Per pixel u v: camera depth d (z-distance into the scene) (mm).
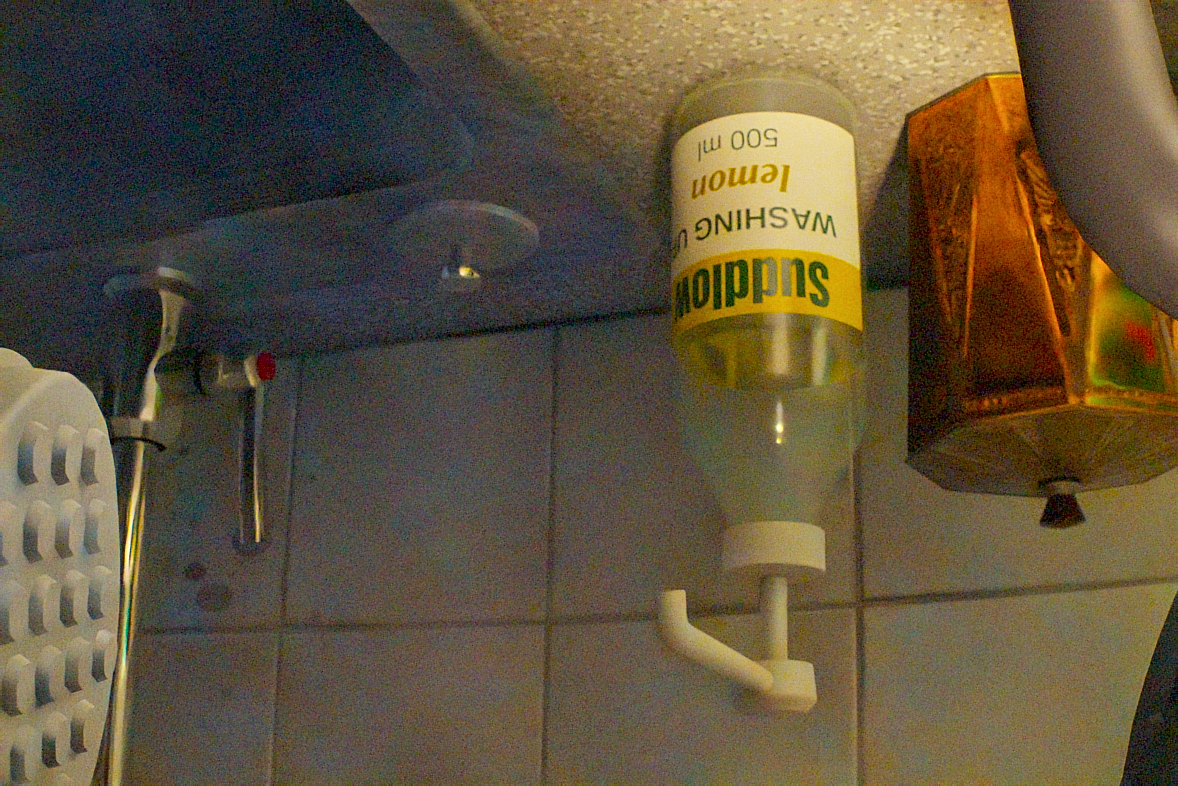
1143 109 210
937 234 538
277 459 822
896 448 697
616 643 719
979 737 642
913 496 687
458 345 802
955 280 524
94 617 81
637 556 728
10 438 66
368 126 655
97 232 701
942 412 518
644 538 730
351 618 775
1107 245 215
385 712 752
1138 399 489
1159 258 209
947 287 527
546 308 767
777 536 497
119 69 722
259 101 682
